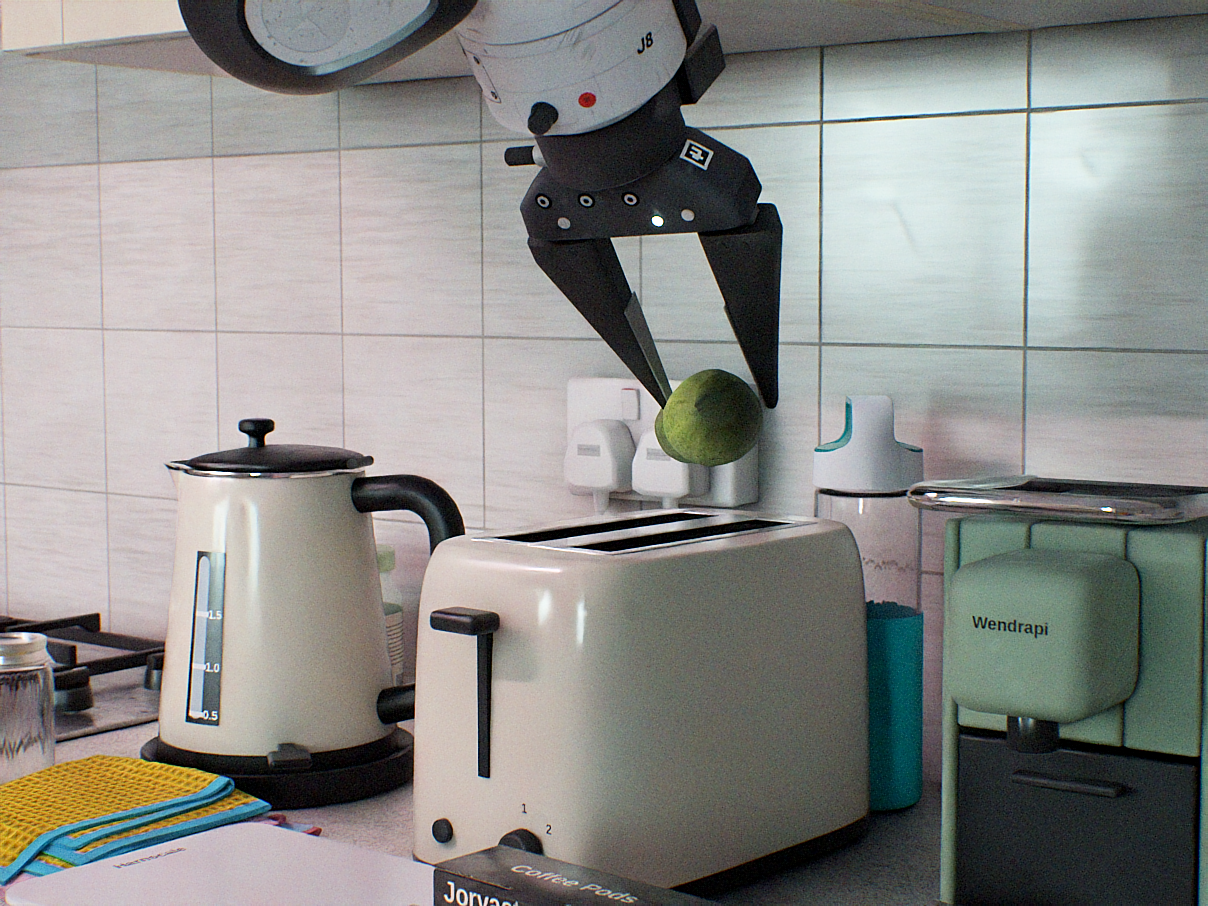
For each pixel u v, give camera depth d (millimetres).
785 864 1123
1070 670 822
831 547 1153
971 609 844
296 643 1282
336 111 1628
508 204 1525
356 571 1311
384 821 1243
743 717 1088
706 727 1065
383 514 1627
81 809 1174
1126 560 878
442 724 1084
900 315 1327
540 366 1517
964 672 848
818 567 1140
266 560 1280
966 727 939
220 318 1729
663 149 853
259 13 757
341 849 1085
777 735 1112
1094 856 895
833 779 1155
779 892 1097
